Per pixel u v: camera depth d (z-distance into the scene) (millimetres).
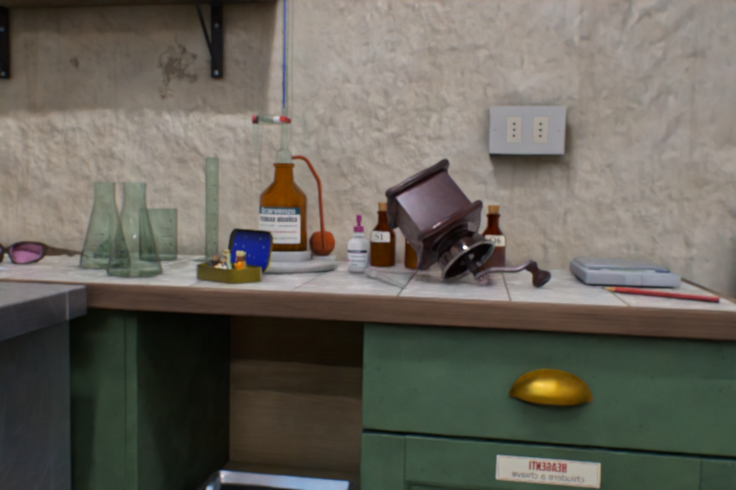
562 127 1201
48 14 1384
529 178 1261
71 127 1393
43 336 861
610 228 1244
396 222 1090
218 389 1303
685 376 848
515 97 1255
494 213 1178
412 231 1031
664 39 1209
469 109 1269
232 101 1338
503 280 1080
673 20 1204
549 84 1244
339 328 1322
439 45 1270
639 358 855
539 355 874
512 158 1263
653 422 858
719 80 1199
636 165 1230
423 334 895
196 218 1365
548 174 1255
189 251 1373
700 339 843
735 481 846
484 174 1273
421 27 1273
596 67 1229
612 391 863
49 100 1397
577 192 1249
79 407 1000
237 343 1356
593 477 872
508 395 884
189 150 1358
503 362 882
